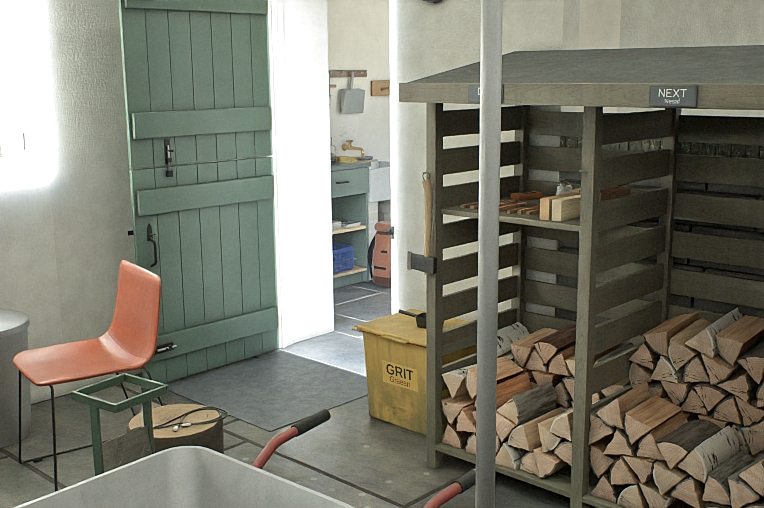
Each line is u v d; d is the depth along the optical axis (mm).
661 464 2879
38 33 4051
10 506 3251
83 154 4284
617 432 2957
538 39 3612
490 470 1998
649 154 3131
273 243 4892
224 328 4693
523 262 3781
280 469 3530
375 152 7267
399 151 4212
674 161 3248
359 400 4258
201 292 4583
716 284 3228
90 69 4255
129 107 4152
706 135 3171
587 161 2853
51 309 4266
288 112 4915
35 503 1932
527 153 3692
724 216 3171
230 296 4723
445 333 3475
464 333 3565
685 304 3358
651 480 2964
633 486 2950
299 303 5157
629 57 3124
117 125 4395
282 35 4792
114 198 4434
